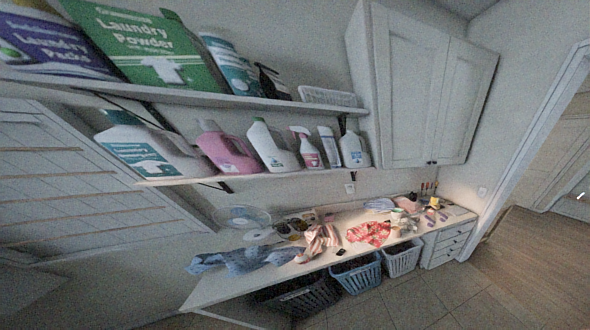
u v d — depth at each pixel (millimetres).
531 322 1179
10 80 351
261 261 727
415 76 660
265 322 876
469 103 869
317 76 726
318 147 913
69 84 374
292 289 1082
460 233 1284
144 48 410
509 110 847
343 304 1267
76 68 380
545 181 2706
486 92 875
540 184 2792
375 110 685
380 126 725
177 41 421
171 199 719
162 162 529
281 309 938
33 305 768
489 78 828
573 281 1534
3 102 431
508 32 743
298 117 786
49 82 362
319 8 610
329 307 1242
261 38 592
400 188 1437
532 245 2043
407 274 1560
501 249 1952
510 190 1069
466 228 1273
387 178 1294
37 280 688
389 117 715
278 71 662
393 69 613
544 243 2090
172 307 1123
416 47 603
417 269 1622
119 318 998
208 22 524
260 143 615
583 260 1810
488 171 1074
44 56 356
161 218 779
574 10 568
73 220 652
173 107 597
